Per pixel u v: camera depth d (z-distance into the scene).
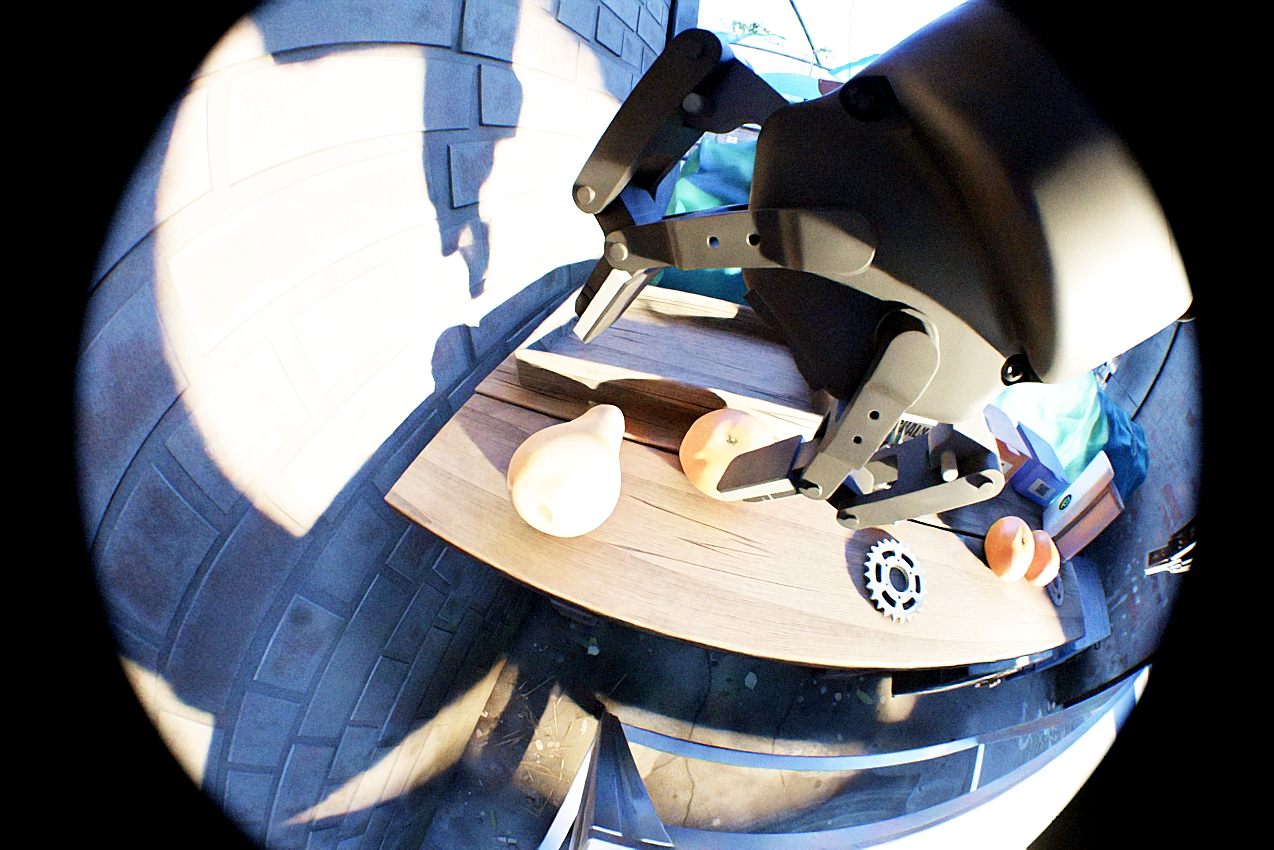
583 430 0.185
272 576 0.126
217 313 0.068
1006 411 0.475
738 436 0.210
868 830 0.051
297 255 0.114
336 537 0.201
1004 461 0.232
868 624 0.161
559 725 0.563
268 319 0.110
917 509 0.073
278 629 0.121
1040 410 0.408
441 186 0.211
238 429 0.101
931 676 0.430
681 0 0.330
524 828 0.331
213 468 0.081
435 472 0.221
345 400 0.196
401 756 0.250
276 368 0.126
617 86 0.378
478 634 0.508
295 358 0.141
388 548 0.273
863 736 0.498
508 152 0.262
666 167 0.074
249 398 0.107
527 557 0.187
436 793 0.318
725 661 0.711
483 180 0.252
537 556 0.188
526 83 0.219
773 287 0.066
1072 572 0.137
